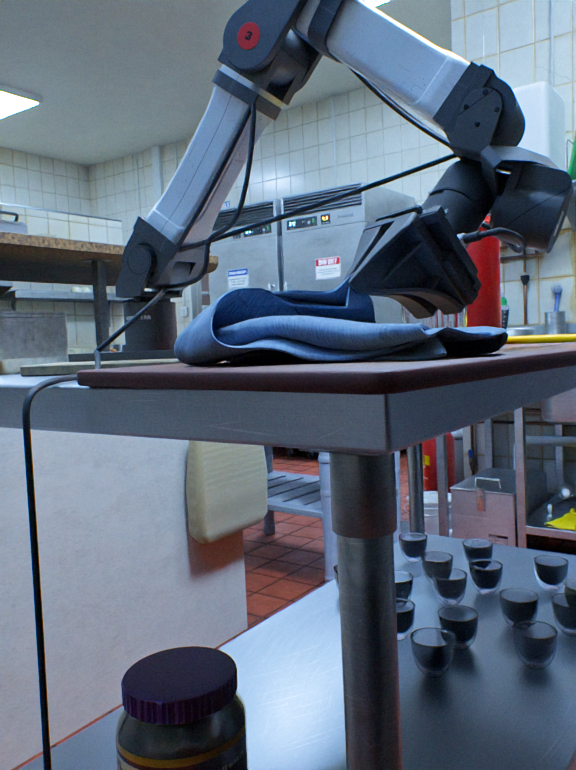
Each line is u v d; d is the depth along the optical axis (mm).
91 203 7483
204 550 2012
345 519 432
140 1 3949
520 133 639
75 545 1644
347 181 5597
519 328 2861
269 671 1036
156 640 1857
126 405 511
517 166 602
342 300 548
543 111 2651
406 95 642
